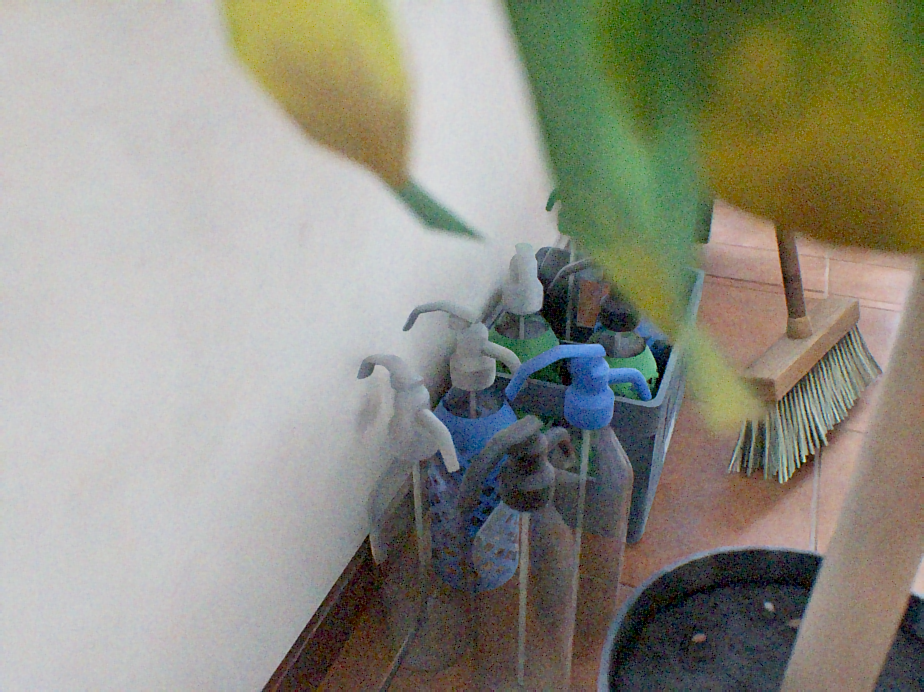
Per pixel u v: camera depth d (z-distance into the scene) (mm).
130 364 489
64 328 437
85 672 502
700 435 1124
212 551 606
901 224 141
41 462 439
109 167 445
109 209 451
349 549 837
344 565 833
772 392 995
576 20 145
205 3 492
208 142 517
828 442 1105
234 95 533
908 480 372
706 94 132
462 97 896
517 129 1096
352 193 705
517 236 1188
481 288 1079
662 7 114
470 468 593
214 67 510
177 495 555
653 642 548
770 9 121
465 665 821
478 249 1039
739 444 1043
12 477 423
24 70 386
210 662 632
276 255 613
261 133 568
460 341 769
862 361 1165
